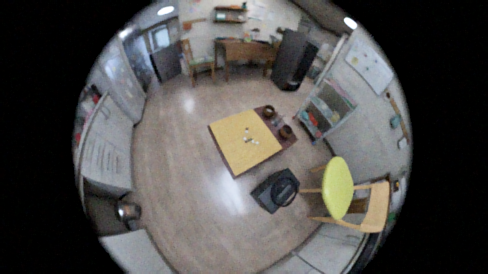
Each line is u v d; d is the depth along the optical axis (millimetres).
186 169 821
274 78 1509
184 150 893
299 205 778
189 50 862
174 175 778
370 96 271
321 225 635
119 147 490
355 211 397
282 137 783
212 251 521
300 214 736
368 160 495
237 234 632
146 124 964
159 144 879
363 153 567
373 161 413
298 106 1399
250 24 862
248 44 888
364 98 360
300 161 981
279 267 379
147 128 941
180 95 1238
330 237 367
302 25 1099
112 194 288
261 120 809
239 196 783
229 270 422
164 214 596
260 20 778
